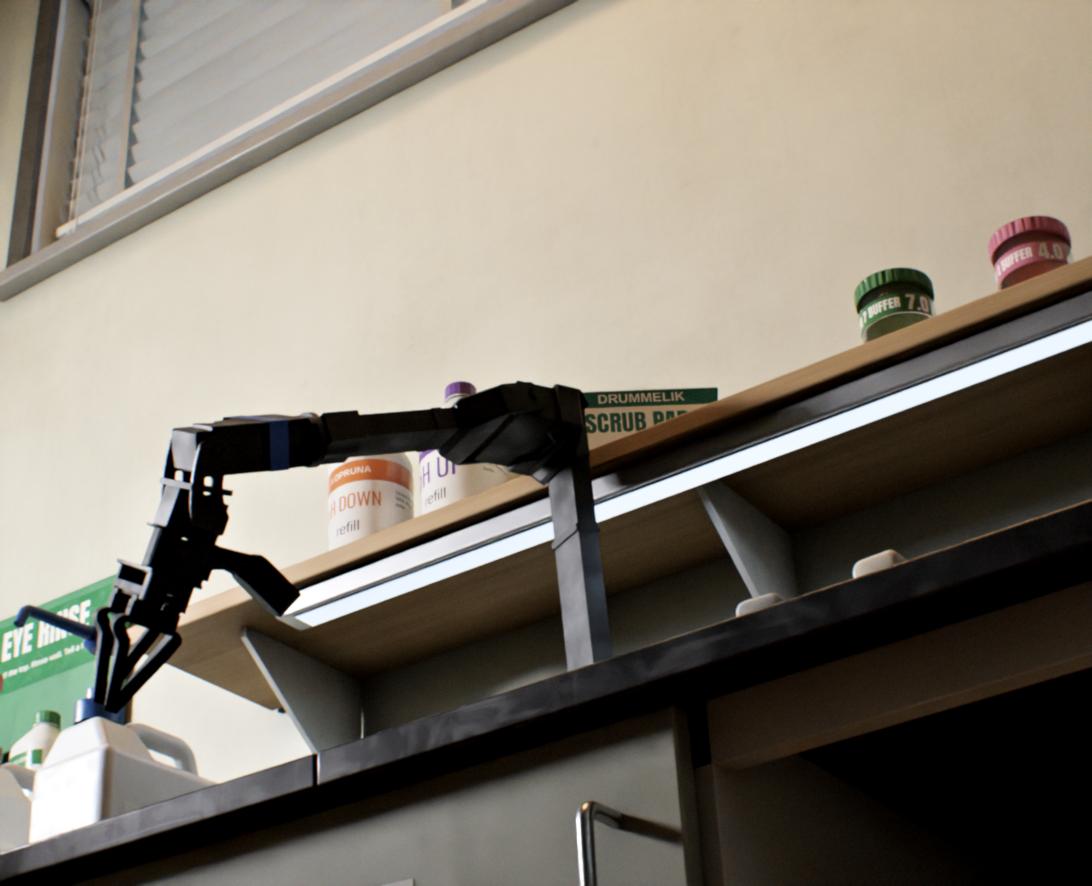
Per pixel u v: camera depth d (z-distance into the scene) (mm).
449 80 2443
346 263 2412
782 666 1048
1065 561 955
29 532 2571
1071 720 1148
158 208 2670
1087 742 1182
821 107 2059
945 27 2004
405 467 2033
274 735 2149
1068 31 1908
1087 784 1251
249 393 2418
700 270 2064
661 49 2240
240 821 1216
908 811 1274
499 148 2333
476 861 1103
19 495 2619
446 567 1813
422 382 2243
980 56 1961
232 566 1488
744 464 1674
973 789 1244
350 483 2002
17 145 3010
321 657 2037
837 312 1934
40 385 2697
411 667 2071
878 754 1176
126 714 2308
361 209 2439
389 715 2061
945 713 1124
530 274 2212
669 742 1060
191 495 1462
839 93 2052
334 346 2360
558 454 1675
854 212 1974
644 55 2253
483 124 2369
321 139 2549
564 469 1671
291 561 2248
